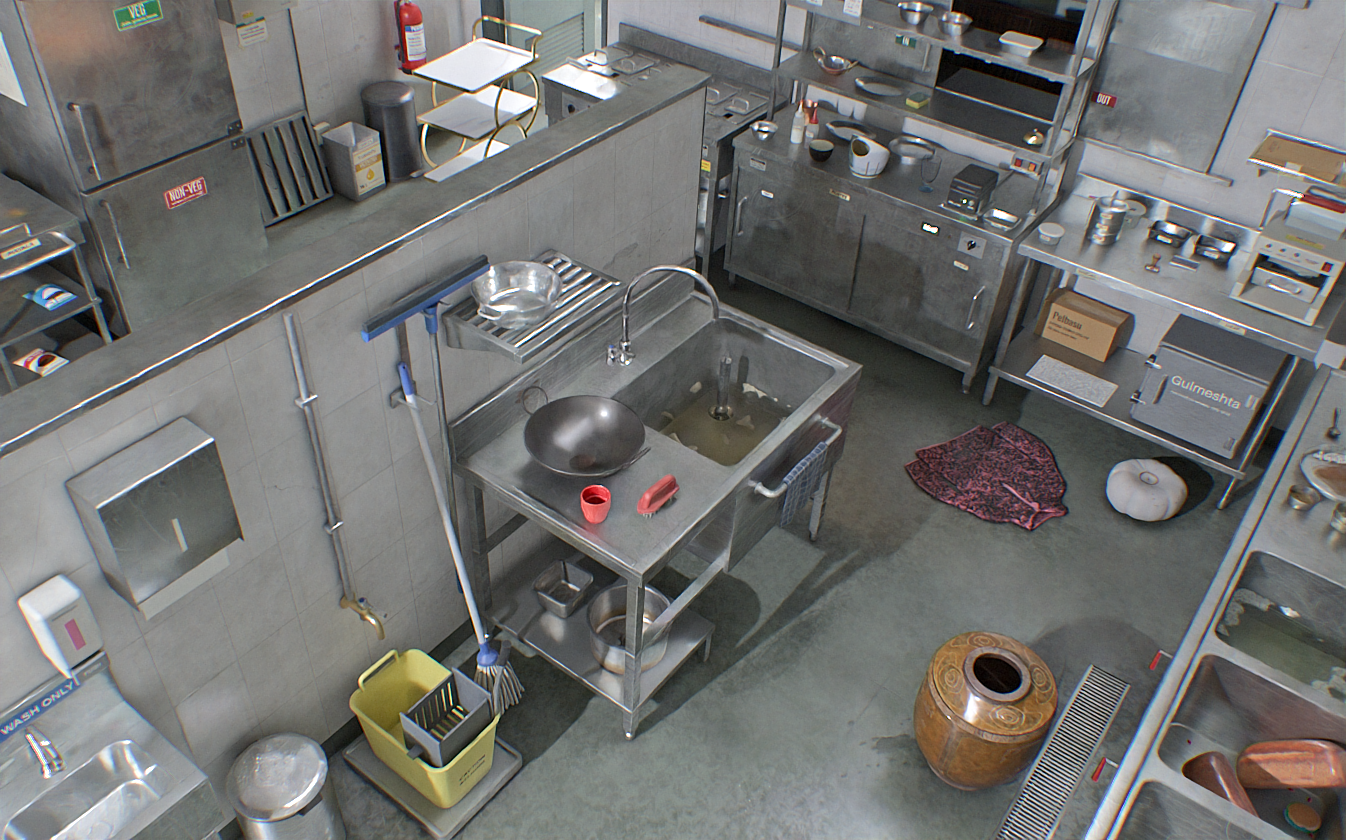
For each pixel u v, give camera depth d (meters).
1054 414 5.008
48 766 2.496
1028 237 4.527
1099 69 4.496
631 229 3.629
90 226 4.545
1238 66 4.176
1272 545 3.216
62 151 4.333
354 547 3.161
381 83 6.262
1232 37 4.138
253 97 5.755
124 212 4.575
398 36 6.284
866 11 4.754
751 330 3.961
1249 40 4.109
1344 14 3.915
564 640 3.698
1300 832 2.842
